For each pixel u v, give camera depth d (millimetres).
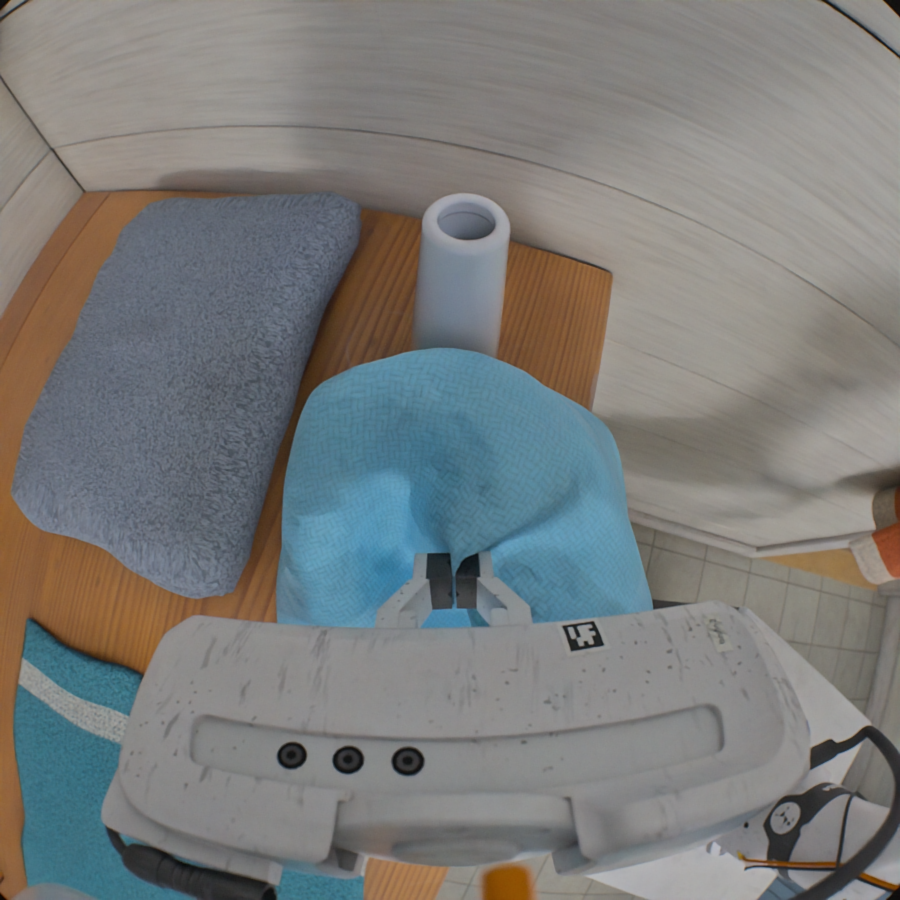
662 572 1158
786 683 83
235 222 292
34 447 240
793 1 85
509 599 142
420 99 239
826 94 123
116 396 248
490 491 159
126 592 264
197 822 64
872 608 1116
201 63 214
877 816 156
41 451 238
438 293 200
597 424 234
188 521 232
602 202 286
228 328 260
